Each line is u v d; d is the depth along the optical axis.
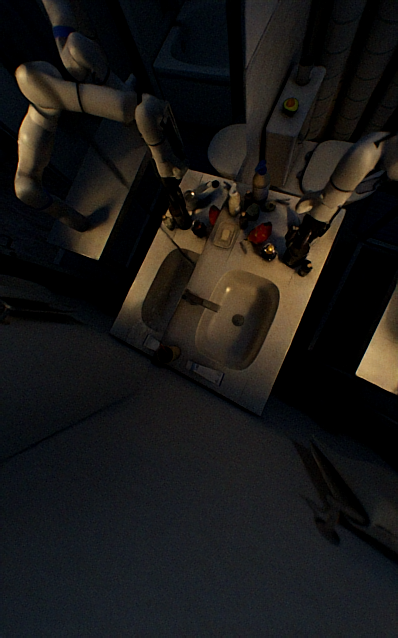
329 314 1.469
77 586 0.205
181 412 0.617
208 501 0.363
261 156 1.254
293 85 1.053
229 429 0.645
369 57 1.048
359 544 0.420
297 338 1.615
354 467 0.613
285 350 0.826
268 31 0.712
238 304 1.056
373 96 1.286
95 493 0.295
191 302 0.878
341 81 1.277
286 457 0.631
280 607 0.260
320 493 0.529
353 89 1.199
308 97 1.025
